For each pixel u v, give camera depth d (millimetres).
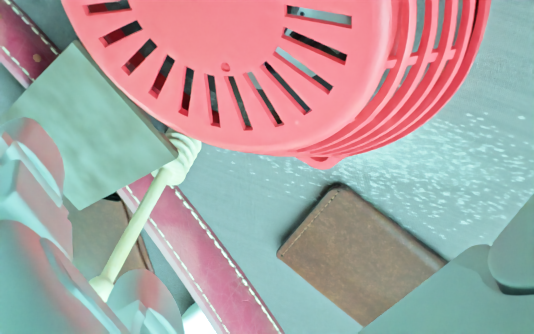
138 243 477
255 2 276
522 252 94
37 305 94
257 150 321
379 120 304
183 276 424
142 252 482
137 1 300
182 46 304
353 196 373
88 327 93
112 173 394
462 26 280
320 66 280
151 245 485
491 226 353
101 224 467
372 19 258
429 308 95
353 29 264
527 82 301
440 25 304
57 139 403
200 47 300
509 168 329
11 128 192
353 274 397
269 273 448
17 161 160
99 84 346
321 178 384
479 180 341
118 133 365
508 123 316
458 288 95
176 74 314
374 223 373
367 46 266
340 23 268
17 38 398
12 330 90
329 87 327
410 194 365
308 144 308
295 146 310
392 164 359
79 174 415
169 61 359
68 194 440
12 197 143
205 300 431
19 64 393
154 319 205
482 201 347
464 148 335
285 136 308
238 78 301
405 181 361
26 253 106
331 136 311
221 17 286
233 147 326
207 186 426
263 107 305
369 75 273
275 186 402
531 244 94
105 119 363
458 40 285
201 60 304
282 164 391
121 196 411
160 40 307
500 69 304
